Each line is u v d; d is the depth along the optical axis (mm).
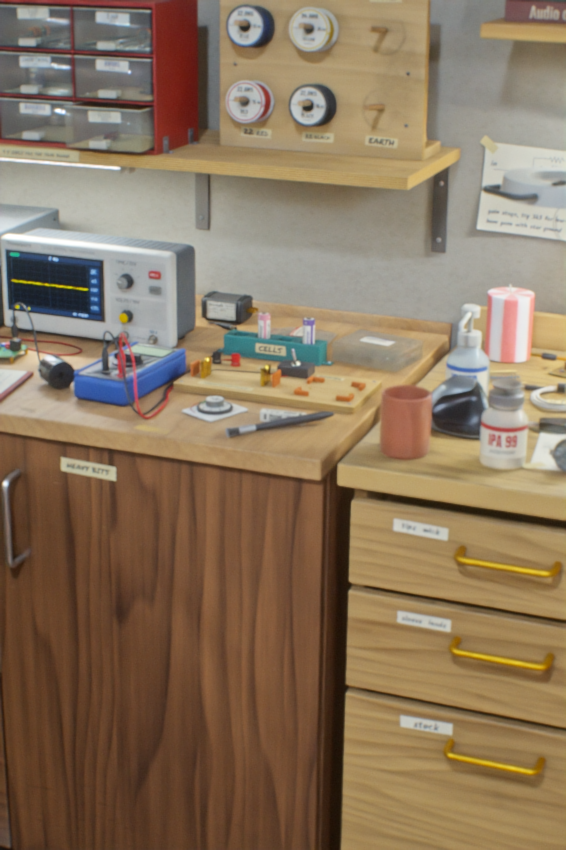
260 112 2248
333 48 2225
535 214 2339
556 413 2088
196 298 2590
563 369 2264
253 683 2068
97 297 2340
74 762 2228
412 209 2412
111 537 2079
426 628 1944
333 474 1963
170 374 2185
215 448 1956
